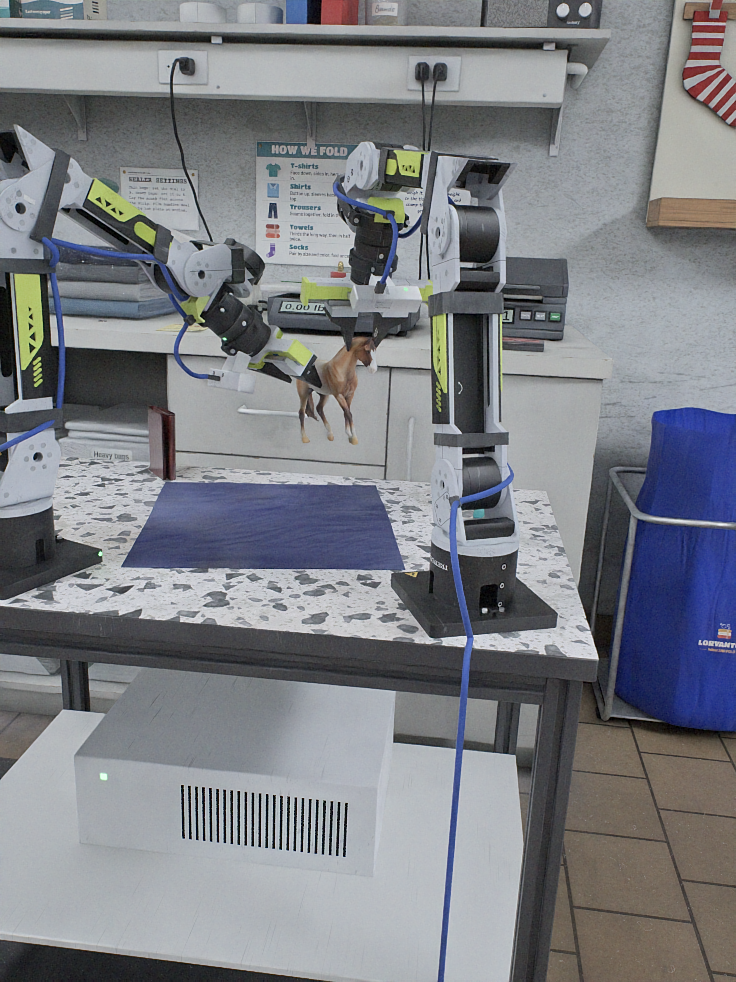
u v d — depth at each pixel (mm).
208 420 1640
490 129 2086
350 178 1094
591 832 1644
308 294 1122
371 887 1161
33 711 1960
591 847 1602
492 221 861
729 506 1830
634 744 1946
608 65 2016
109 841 1213
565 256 2146
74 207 947
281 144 2151
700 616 1881
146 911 1104
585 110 2048
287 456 1640
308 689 1378
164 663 887
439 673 854
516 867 1211
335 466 1634
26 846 1211
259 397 1614
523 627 872
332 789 1147
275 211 2199
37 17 1940
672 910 1458
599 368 1511
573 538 1615
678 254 2112
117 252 953
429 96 1842
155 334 1595
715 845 1624
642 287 2143
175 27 1832
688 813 1713
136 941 1057
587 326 2186
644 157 2061
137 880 1156
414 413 1586
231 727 1262
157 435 1350
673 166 2040
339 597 936
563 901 1466
